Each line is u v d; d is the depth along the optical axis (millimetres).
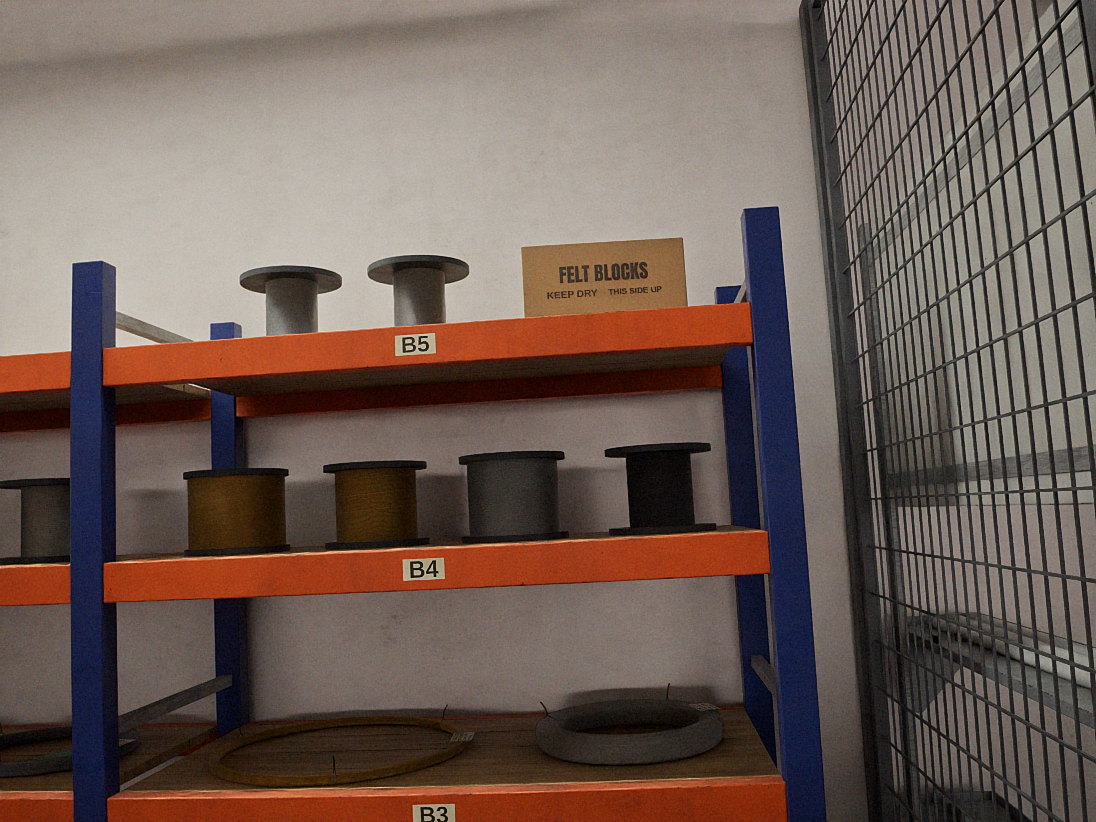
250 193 2363
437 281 1833
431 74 2357
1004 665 1504
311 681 2215
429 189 2324
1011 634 1665
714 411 2205
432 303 1818
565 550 1558
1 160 2435
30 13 2477
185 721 2229
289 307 1829
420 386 2195
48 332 2369
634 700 1960
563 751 1684
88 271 1680
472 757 1757
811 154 2253
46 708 2262
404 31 2376
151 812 1567
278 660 2227
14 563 1749
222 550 1737
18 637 2288
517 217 2297
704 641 2149
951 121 1352
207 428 2305
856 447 2039
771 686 1738
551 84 2327
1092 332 1068
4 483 1780
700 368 2145
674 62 2307
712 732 1706
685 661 2148
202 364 1647
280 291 1834
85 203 2399
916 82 2251
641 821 1500
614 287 1739
